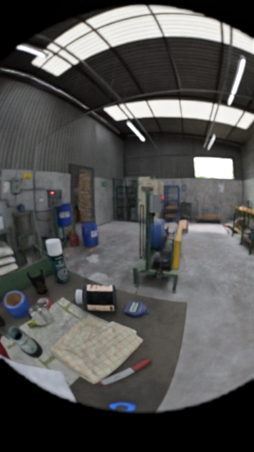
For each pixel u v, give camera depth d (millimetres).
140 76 1992
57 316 243
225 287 1255
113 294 311
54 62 920
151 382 73
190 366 350
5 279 228
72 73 1568
